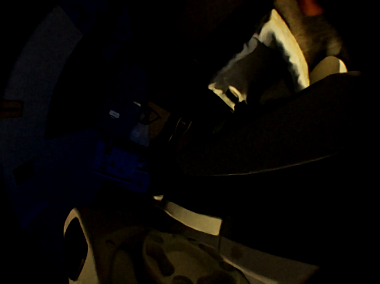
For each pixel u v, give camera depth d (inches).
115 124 54.48
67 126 29.13
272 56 6.03
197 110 49.99
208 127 22.95
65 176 29.68
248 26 4.81
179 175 2.86
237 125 1.98
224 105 19.13
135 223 2.13
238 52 4.49
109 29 29.40
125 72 46.07
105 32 28.99
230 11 12.60
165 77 84.24
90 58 36.63
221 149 1.98
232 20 5.04
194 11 16.64
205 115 40.51
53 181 19.93
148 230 2.21
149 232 2.10
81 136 40.36
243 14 3.87
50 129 18.43
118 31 32.26
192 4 14.09
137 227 1.99
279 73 7.11
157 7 16.96
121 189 28.75
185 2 13.79
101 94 43.48
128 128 59.97
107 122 51.21
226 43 8.44
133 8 17.11
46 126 14.02
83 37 11.67
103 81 42.24
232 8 11.42
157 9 17.90
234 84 11.50
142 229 2.05
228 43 8.29
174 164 3.84
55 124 36.31
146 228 2.24
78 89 40.40
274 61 6.43
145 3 15.07
